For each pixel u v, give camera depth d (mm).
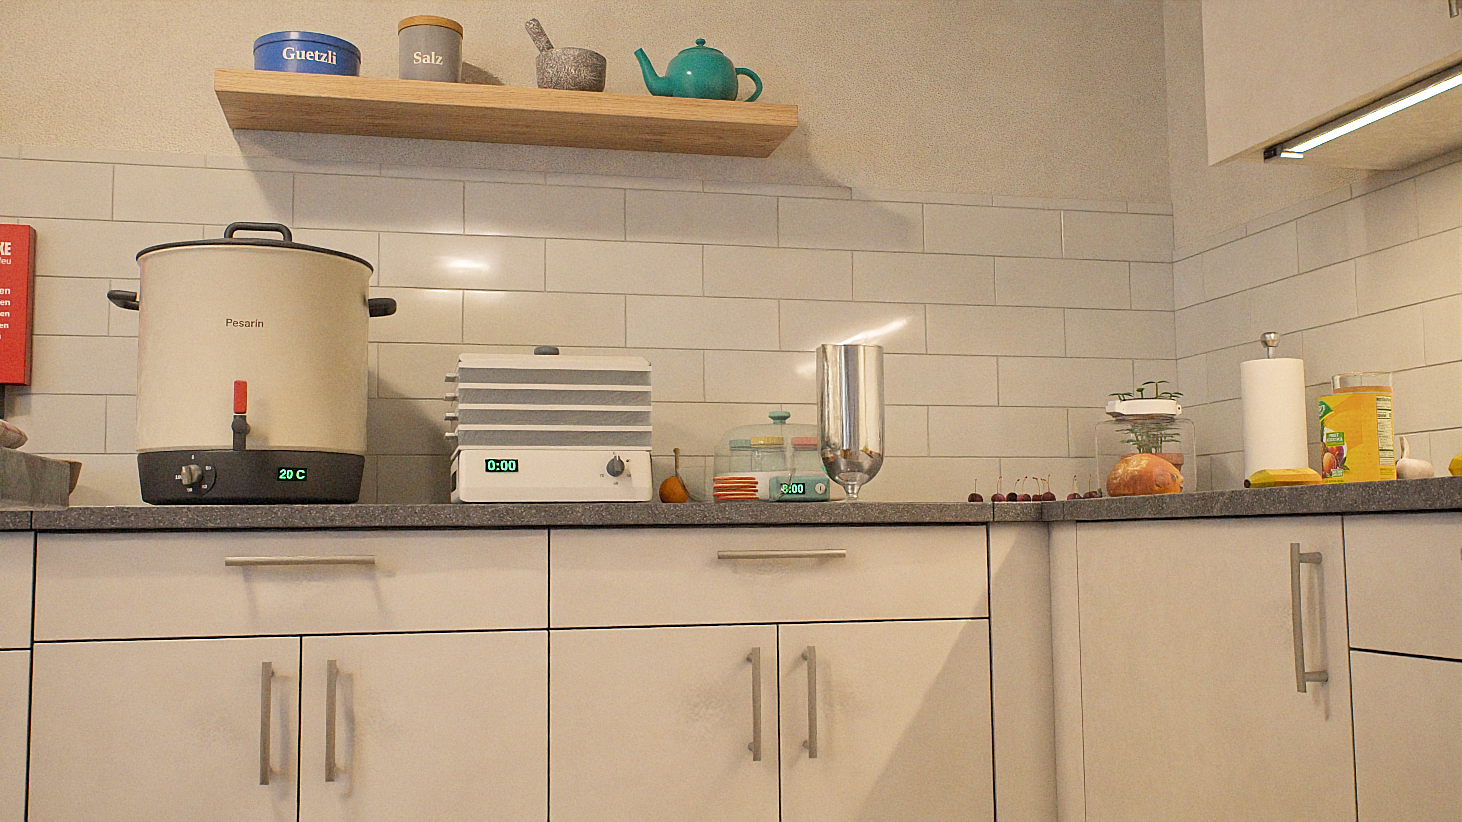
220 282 2044
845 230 2754
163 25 2494
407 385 2529
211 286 2043
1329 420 1553
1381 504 1401
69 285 2412
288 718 1877
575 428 2174
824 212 2747
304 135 2535
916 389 2759
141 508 1835
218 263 2046
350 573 1913
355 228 2533
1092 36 2930
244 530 1906
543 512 1957
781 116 2517
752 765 2019
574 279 2619
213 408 2027
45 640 1817
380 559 1924
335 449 2114
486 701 1940
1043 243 2852
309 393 2081
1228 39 2125
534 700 1955
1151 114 2946
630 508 1987
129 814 1821
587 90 2504
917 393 2758
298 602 1893
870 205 2771
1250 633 1644
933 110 2830
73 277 2416
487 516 1939
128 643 1839
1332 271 2416
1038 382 2821
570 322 2609
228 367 2034
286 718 1877
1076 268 2864
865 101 2797
